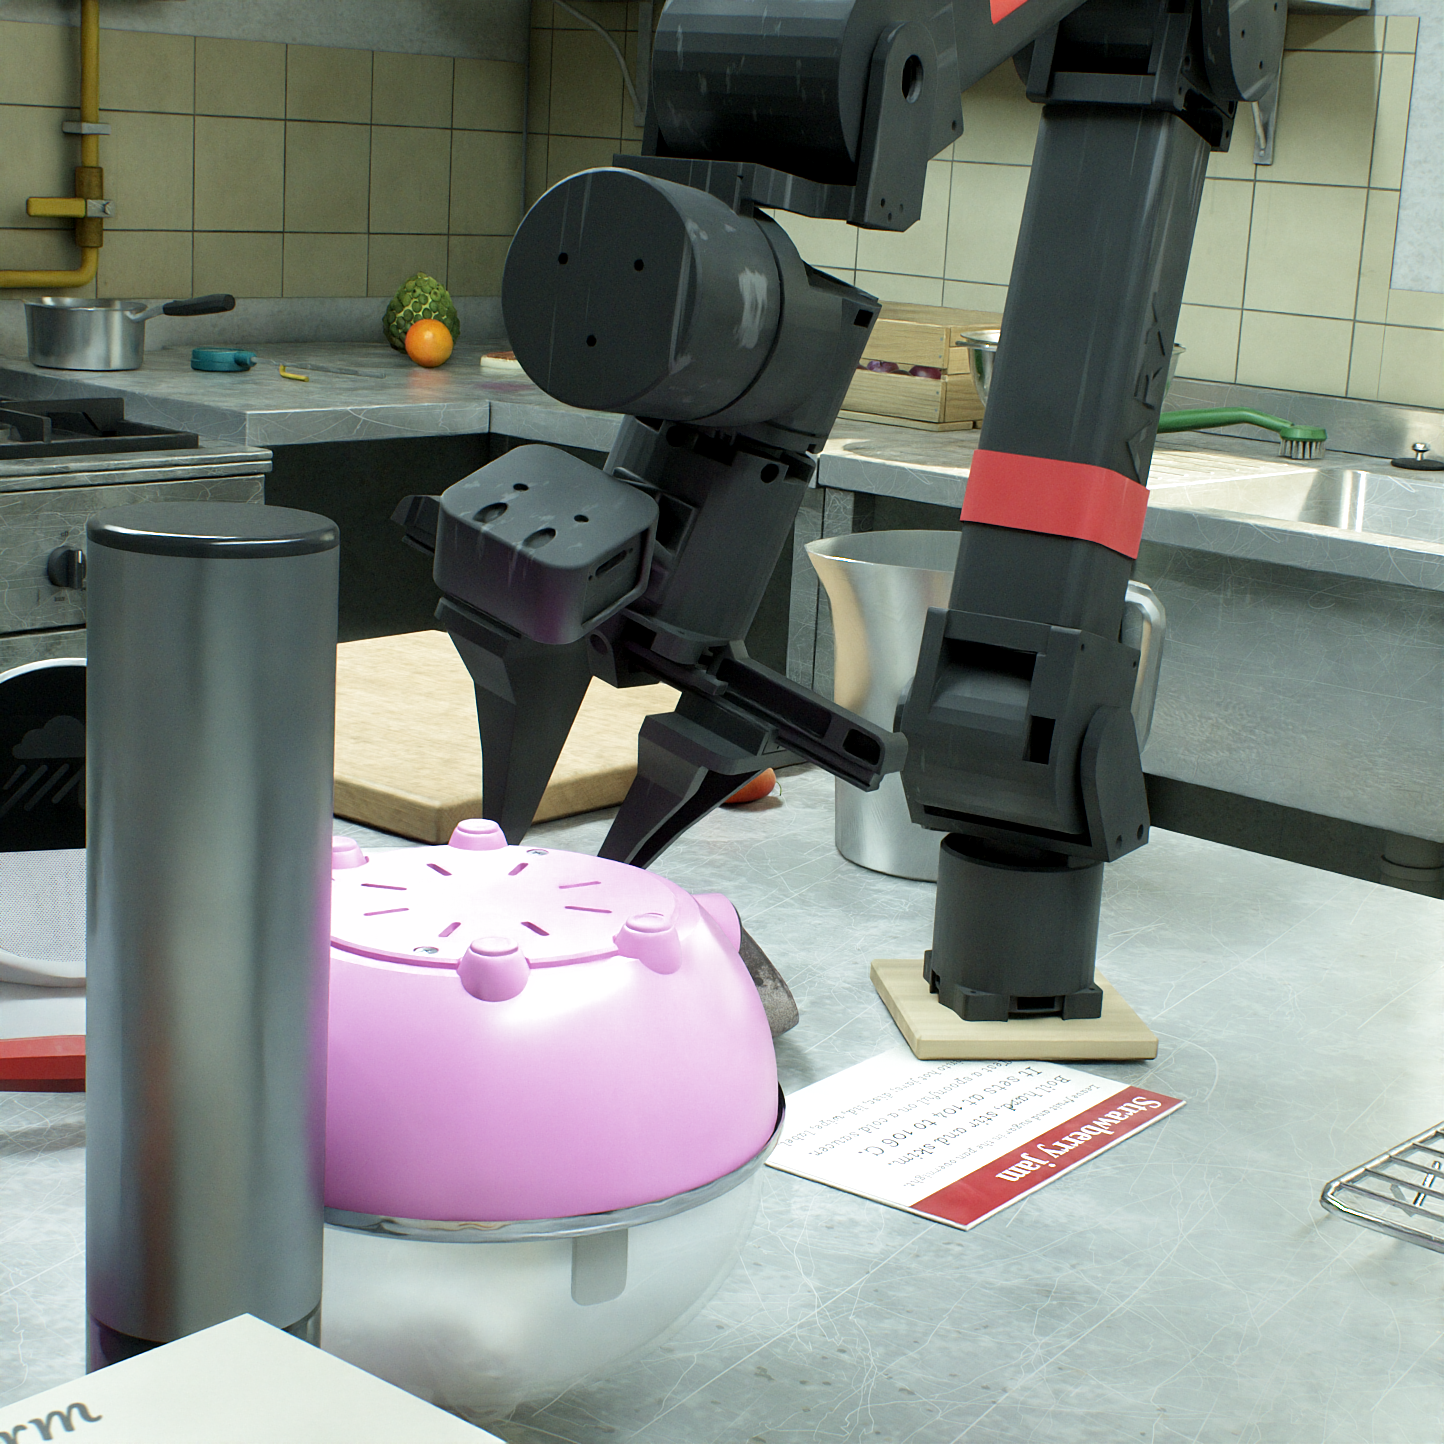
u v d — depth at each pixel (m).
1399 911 1.171
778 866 1.183
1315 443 2.953
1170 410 3.190
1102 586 0.929
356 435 2.919
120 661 0.515
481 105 3.812
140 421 2.930
